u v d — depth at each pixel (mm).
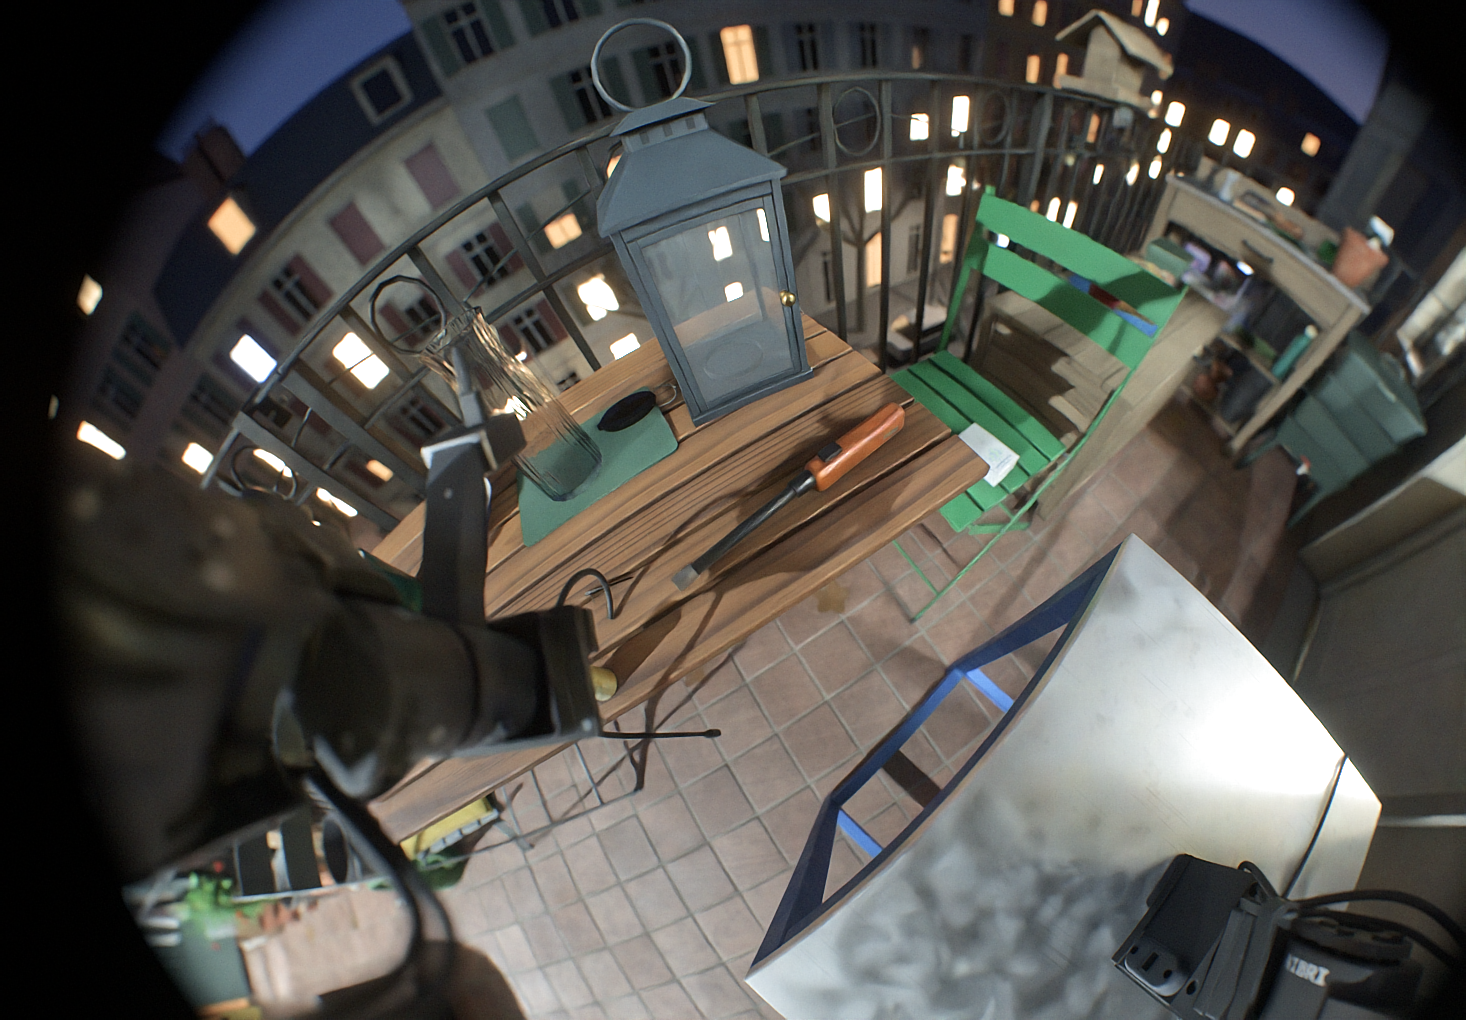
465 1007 497
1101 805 191
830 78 303
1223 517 999
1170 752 195
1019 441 677
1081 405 753
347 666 65
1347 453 597
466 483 139
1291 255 492
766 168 209
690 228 229
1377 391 423
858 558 313
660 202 201
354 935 535
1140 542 269
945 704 903
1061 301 524
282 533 53
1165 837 169
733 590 310
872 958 168
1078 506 1095
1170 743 198
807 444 368
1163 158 650
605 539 347
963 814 206
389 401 317
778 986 163
